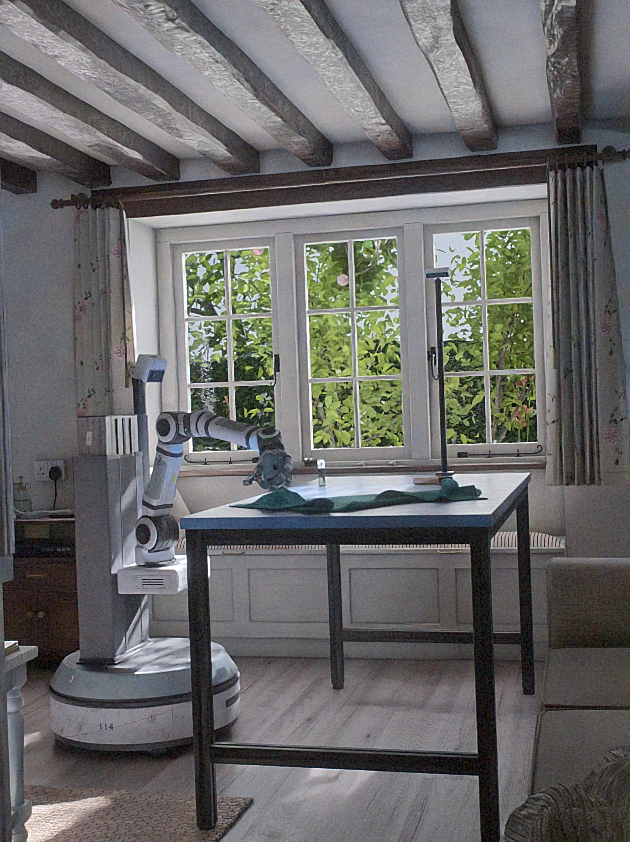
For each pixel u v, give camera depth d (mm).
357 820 2752
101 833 2692
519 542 3869
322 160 4477
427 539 2540
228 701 3449
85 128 3854
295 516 2609
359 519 2569
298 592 4578
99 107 3913
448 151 4467
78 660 3480
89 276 4732
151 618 4721
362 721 3621
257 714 3751
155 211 4763
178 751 3371
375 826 2708
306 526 2601
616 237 4319
